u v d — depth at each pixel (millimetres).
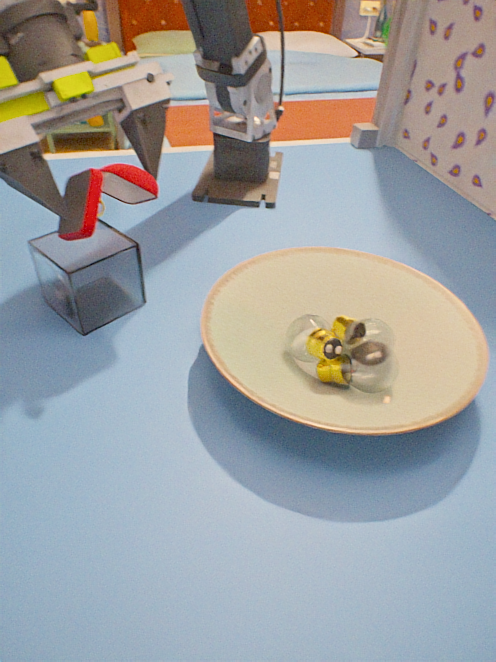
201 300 535
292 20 3200
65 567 311
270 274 511
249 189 737
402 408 379
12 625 285
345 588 309
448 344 441
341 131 1866
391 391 410
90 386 430
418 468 381
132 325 497
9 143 366
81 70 381
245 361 413
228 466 374
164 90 432
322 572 316
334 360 416
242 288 488
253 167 740
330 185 788
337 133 1846
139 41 2772
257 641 284
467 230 690
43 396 419
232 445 389
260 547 327
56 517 336
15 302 517
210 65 663
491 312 543
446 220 711
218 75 641
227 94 665
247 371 400
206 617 293
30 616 289
